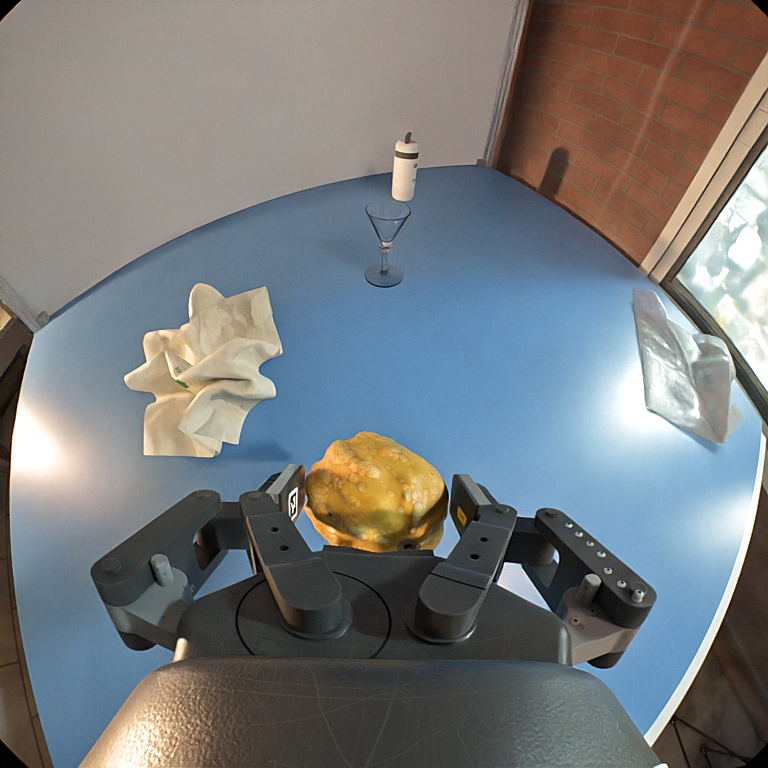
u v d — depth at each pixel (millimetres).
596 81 436
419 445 352
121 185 391
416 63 500
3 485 531
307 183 687
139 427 333
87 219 384
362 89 521
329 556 69
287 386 383
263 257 527
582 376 419
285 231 578
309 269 508
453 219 636
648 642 198
